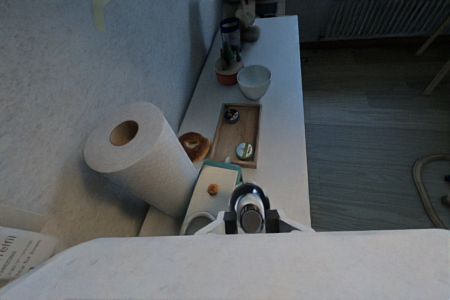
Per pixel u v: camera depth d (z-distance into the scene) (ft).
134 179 0.815
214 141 1.585
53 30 0.774
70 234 0.905
